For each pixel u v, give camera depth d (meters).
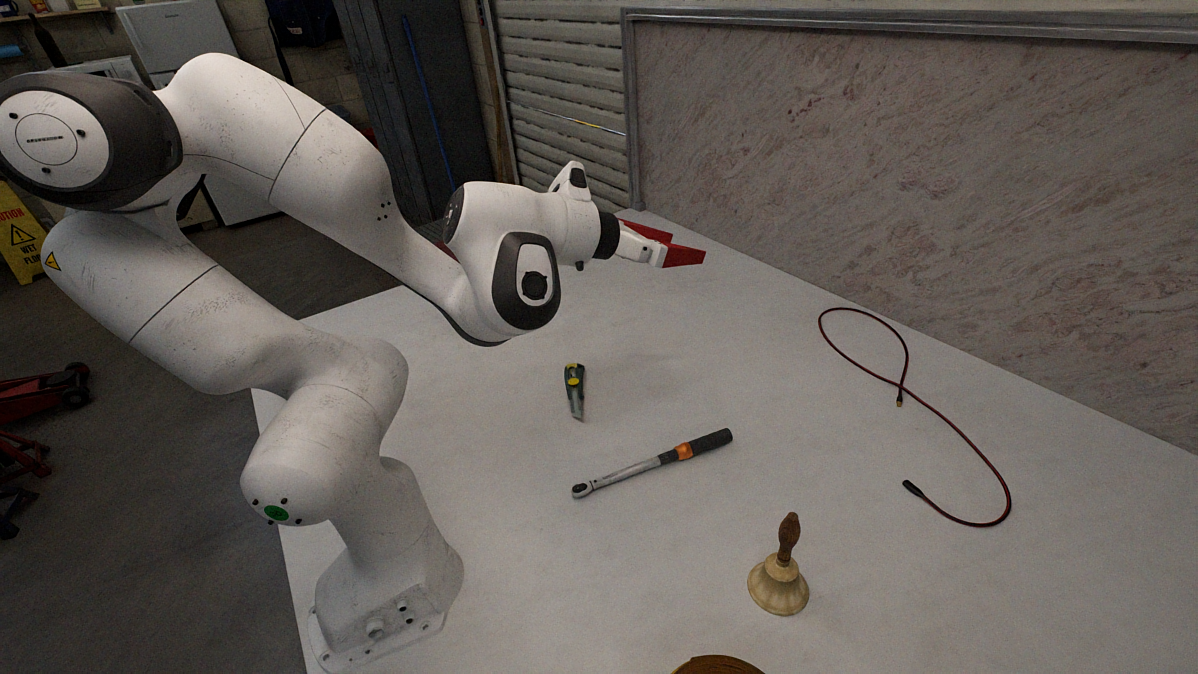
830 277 1.366
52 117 0.399
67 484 2.103
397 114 3.151
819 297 1.367
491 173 3.479
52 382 2.502
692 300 1.410
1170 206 0.803
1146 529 0.792
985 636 0.695
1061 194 0.907
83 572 1.768
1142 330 0.885
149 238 0.505
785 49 1.230
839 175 1.237
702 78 1.470
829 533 0.833
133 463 2.166
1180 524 0.794
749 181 1.469
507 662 0.722
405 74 2.957
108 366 2.767
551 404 1.131
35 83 0.398
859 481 0.906
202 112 0.473
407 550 0.712
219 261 3.729
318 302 3.120
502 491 0.957
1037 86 0.879
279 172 0.504
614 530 0.872
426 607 0.762
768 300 1.377
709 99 1.477
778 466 0.946
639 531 0.866
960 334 1.142
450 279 0.693
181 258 0.517
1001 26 0.870
